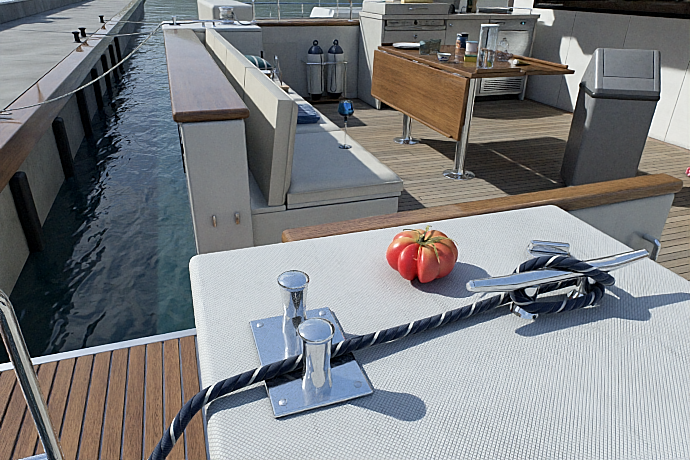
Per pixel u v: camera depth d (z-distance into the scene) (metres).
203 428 1.428
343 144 2.368
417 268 0.645
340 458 0.420
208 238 1.725
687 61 3.905
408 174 3.359
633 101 2.775
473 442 0.437
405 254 0.647
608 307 0.625
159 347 1.738
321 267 0.702
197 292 0.644
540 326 0.588
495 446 0.434
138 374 1.618
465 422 0.457
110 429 1.419
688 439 0.444
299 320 0.551
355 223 0.851
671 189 1.065
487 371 0.518
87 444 1.373
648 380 0.510
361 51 5.297
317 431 0.445
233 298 0.630
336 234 0.815
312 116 2.695
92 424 1.434
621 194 1.015
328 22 5.136
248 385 0.482
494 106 5.295
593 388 0.498
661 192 1.057
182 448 1.365
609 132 2.872
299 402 0.468
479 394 0.489
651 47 4.178
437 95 3.085
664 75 4.101
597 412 0.470
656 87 2.735
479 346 0.554
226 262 0.710
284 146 1.783
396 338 0.551
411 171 3.414
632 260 0.631
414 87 3.363
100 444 1.387
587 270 0.593
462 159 3.285
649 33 4.179
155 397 1.530
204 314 0.600
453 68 2.936
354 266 0.706
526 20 5.189
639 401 0.484
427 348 0.549
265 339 0.549
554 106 5.329
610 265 0.620
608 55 2.827
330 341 0.460
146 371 1.647
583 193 0.991
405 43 3.910
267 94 1.865
